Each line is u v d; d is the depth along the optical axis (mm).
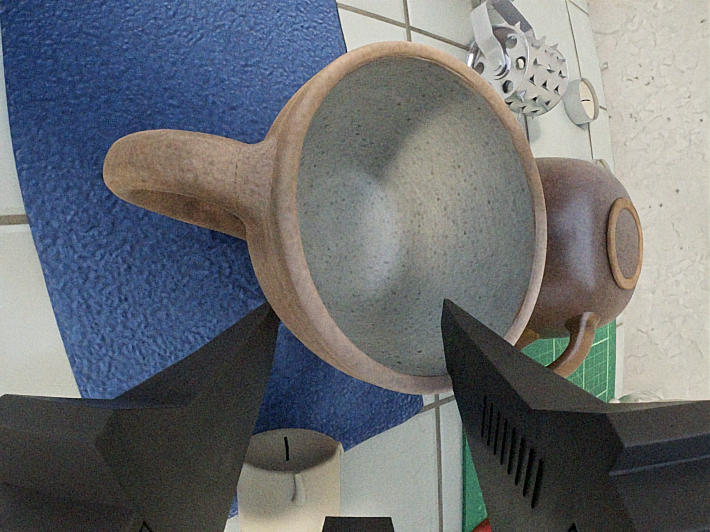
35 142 115
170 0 140
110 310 130
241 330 102
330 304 163
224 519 87
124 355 132
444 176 168
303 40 173
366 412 188
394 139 162
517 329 132
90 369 125
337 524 52
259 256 101
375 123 154
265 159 91
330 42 182
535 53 195
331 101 128
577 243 165
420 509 211
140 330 135
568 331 189
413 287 174
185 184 83
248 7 159
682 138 323
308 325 93
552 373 82
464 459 228
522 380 80
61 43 118
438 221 176
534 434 69
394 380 102
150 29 136
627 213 180
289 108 95
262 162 91
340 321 155
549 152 288
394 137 161
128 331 133
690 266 330
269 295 106
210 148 84
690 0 293
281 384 166
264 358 111
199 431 75
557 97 219
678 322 342
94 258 127
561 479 60
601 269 167
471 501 230
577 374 302
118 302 131
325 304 161
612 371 342
